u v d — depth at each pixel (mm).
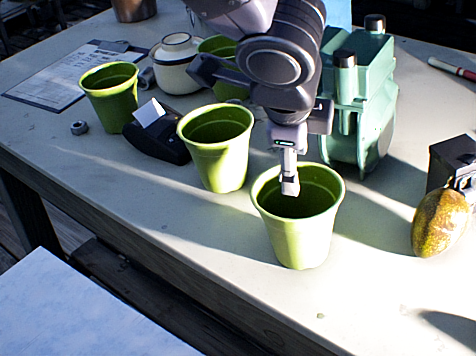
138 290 1565
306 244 707
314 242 708
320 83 806
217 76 495
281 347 758
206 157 843
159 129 996
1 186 1497
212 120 915
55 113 1194
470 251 732
